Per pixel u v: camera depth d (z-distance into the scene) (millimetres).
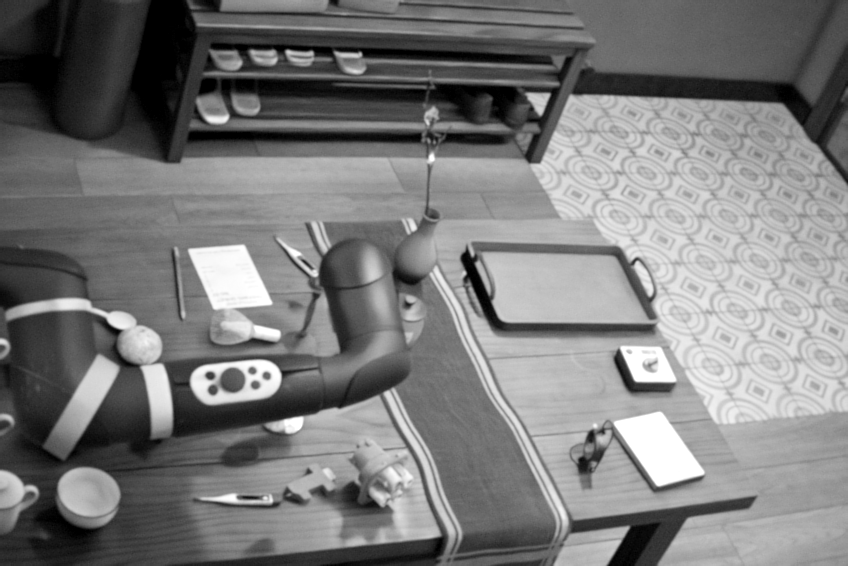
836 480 3821
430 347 2612
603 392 2662
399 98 4290
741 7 4821
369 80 4018
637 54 4810
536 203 4318
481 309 2729
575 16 4265
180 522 2170
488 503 2382
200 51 3732
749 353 4103
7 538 2050
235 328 2435
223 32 3709
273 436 2352
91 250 2535
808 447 3884
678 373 2762
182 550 2134
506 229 2927
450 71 4173
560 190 4402
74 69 3782
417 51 4179
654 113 4890
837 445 3926
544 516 2392
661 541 2680
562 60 4713
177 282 2536
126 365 2366
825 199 4828
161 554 2117
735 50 4955
